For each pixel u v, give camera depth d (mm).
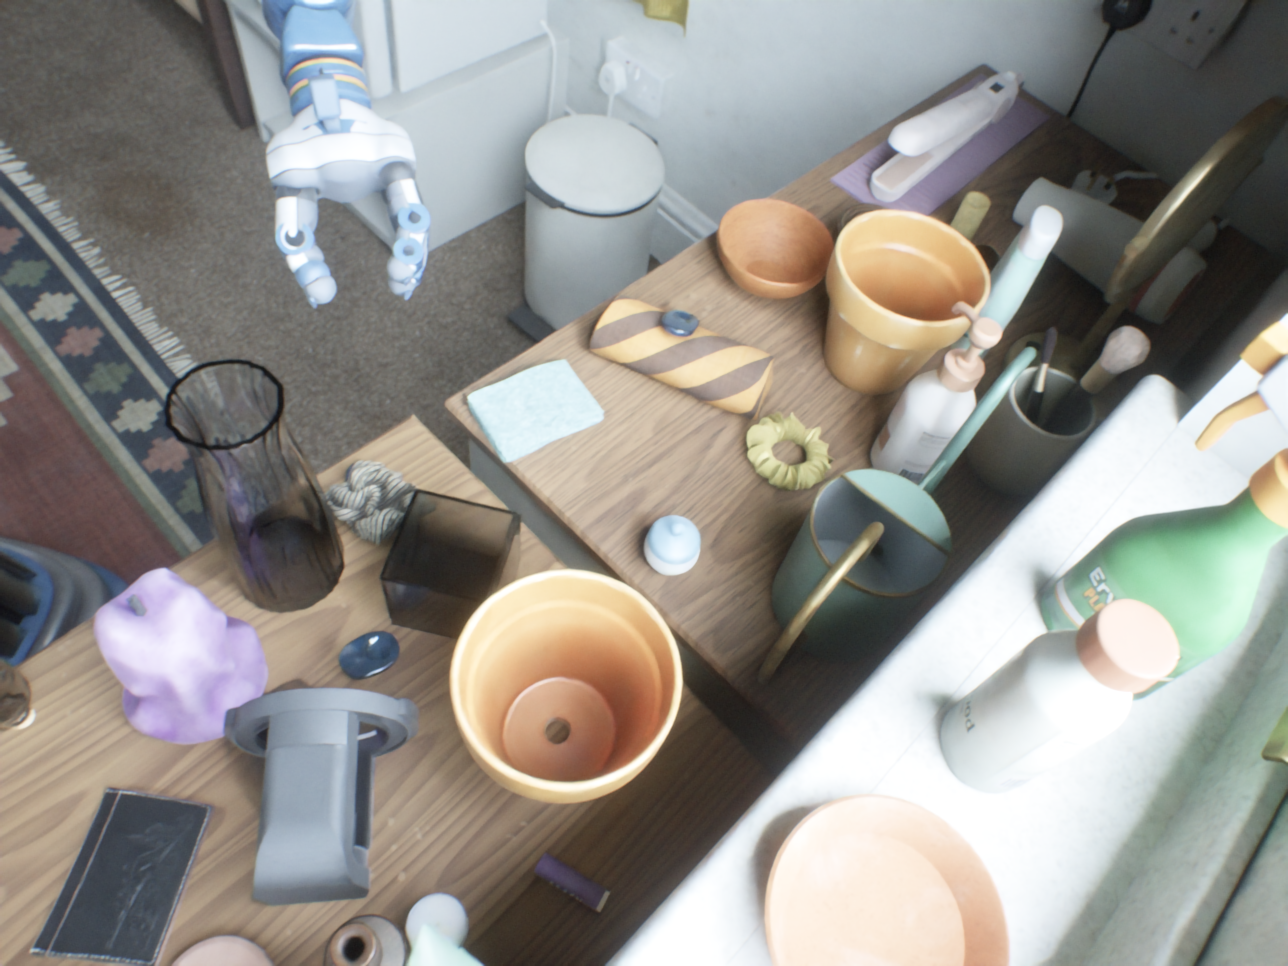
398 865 612
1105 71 1174
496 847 627
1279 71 1047
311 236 674
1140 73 1146
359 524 709
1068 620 533
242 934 577
